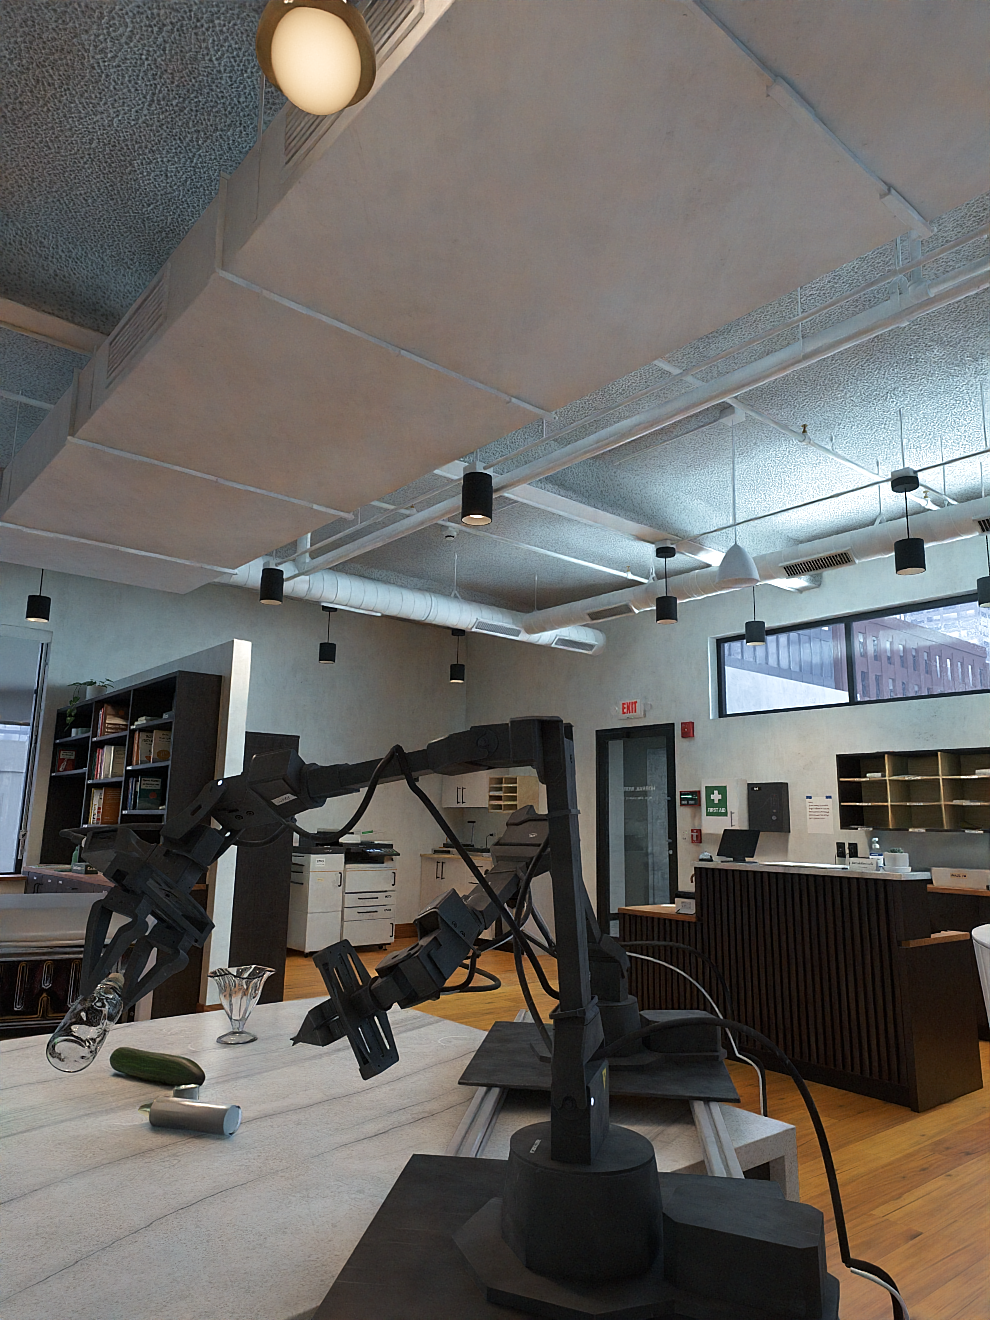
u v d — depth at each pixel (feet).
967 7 5.893
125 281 12.344
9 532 16.774
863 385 15.167
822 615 23.325
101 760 21.706
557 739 2.630
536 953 27.772
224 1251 2.676
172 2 8.413
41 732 24.723
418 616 23.482
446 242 8.190
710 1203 2.342
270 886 18.883
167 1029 5.431
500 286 8.832
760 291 8.865
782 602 24.298
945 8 5.897
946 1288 8.251
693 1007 16.411
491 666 33.742
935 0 5.843
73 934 8.830
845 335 9.089
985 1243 9.167
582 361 10.213
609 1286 2.210
